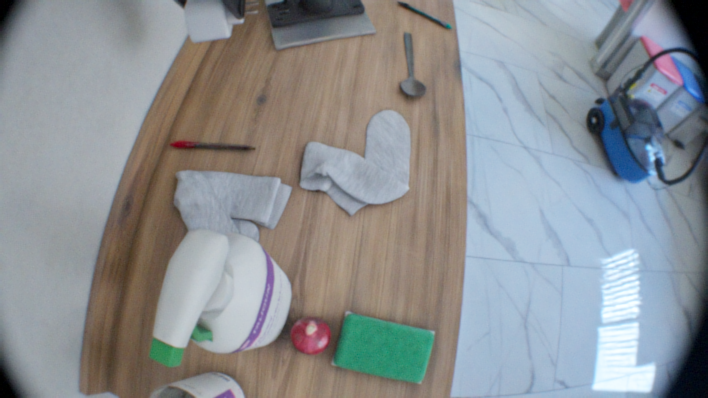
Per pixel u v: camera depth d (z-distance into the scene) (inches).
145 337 15.53
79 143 12.50
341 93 21.60
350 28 23.55
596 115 61.98
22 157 8.80
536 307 50.69
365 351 14.93
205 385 11.49
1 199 7.78
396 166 19.59
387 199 18.73
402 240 18.19
